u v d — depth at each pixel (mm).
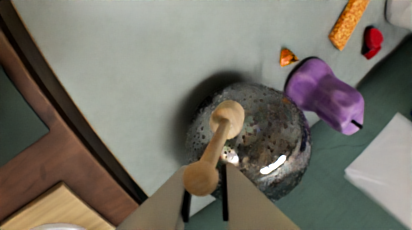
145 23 247
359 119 374
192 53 296
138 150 326
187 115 340
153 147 337
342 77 517
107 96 266
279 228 77
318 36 402
